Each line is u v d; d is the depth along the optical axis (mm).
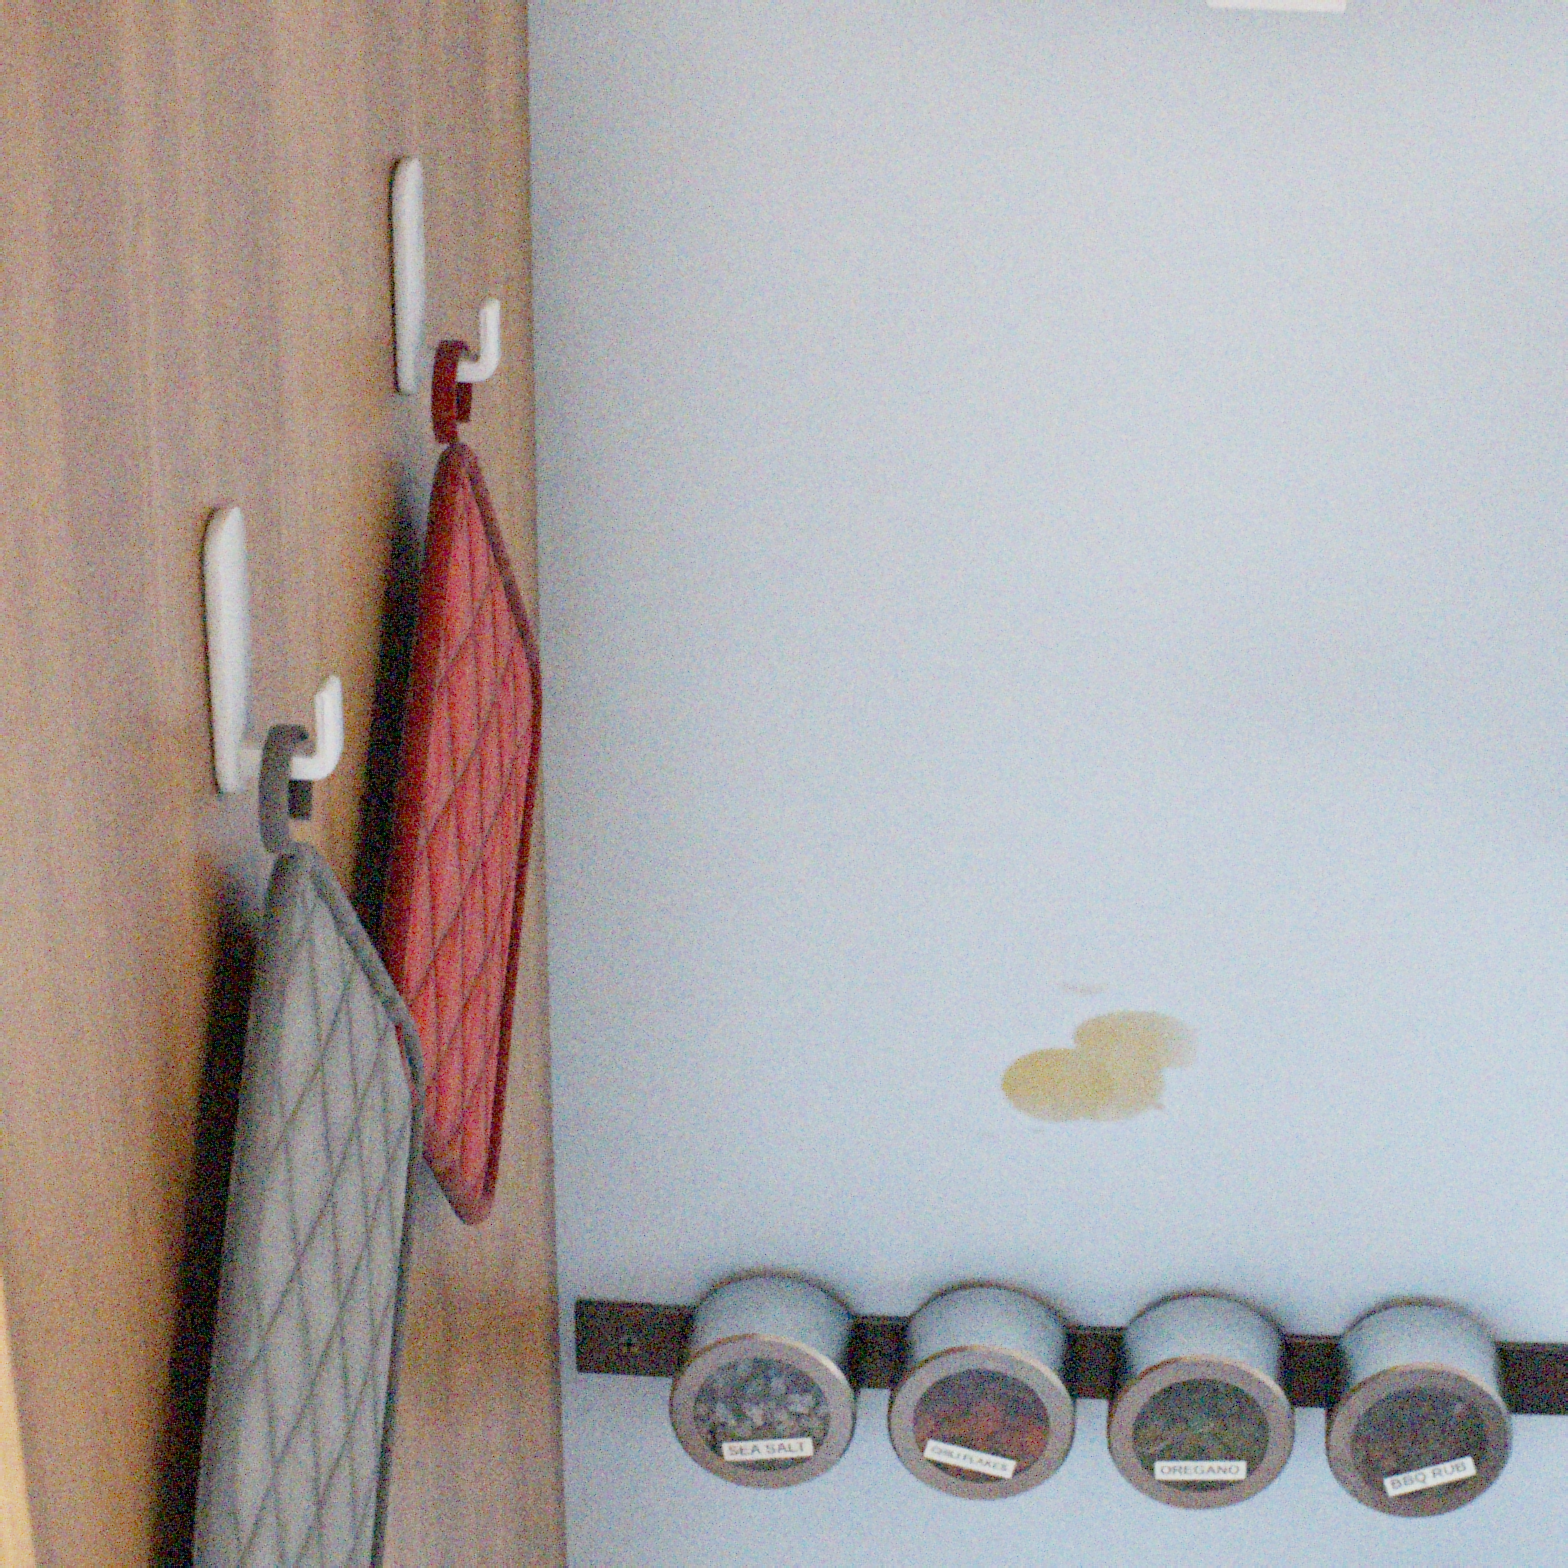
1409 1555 1306
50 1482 655
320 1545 816
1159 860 1207
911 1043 1242
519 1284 1204
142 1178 716
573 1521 1333
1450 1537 1301
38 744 635
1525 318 1123
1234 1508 1304
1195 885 1209
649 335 1153
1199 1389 1274
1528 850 1193
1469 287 1121
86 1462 679
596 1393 1310
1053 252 1130
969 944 1225
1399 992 1218
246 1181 749
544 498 1177
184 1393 755
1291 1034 1227
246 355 776
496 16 1059
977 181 1123
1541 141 1101
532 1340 1237
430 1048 943
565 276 1147
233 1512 736
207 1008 766
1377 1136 1240
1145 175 1117
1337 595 1165
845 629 1185
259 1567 758
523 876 1082
